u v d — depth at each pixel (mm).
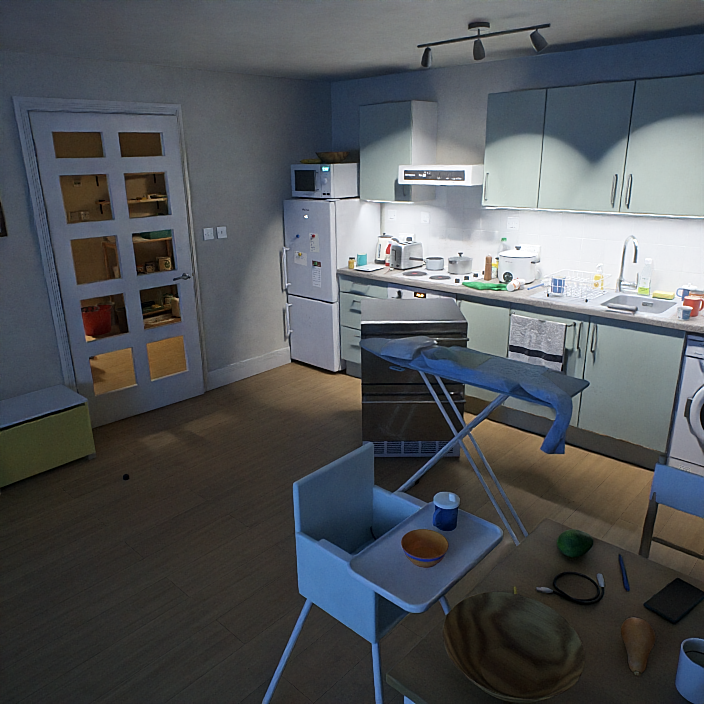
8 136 3349
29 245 3545
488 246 4368
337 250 4666
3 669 2171
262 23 2725
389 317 3396
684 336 3079
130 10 2435
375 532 1967
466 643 1271
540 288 3873
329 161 4651
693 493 1820
